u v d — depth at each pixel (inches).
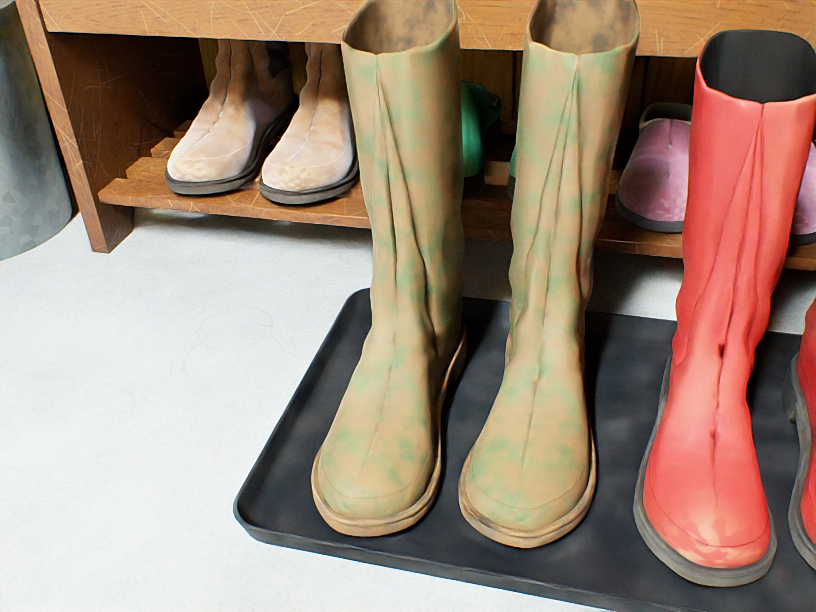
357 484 25.47
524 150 25.63
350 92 25.12
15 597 25.14
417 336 28.14
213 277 39.96
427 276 28.07
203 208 39.51
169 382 33.43
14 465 29.84
